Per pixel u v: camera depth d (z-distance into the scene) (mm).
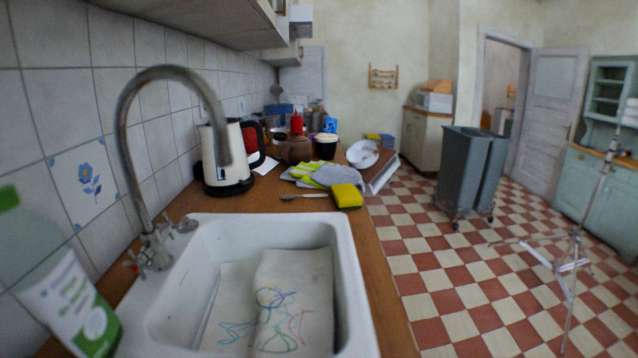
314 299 447
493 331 975
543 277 1241
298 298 441
